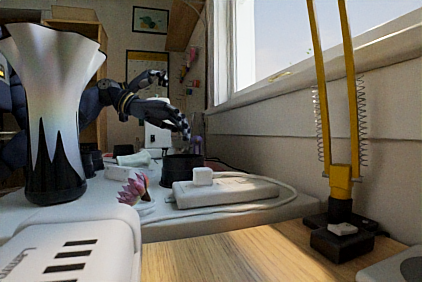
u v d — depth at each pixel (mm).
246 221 296
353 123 228
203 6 1198
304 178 423
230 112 777
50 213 153
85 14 1456
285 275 176
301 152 431
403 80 219
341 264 185
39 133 298
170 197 348
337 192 252
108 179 508
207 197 317
